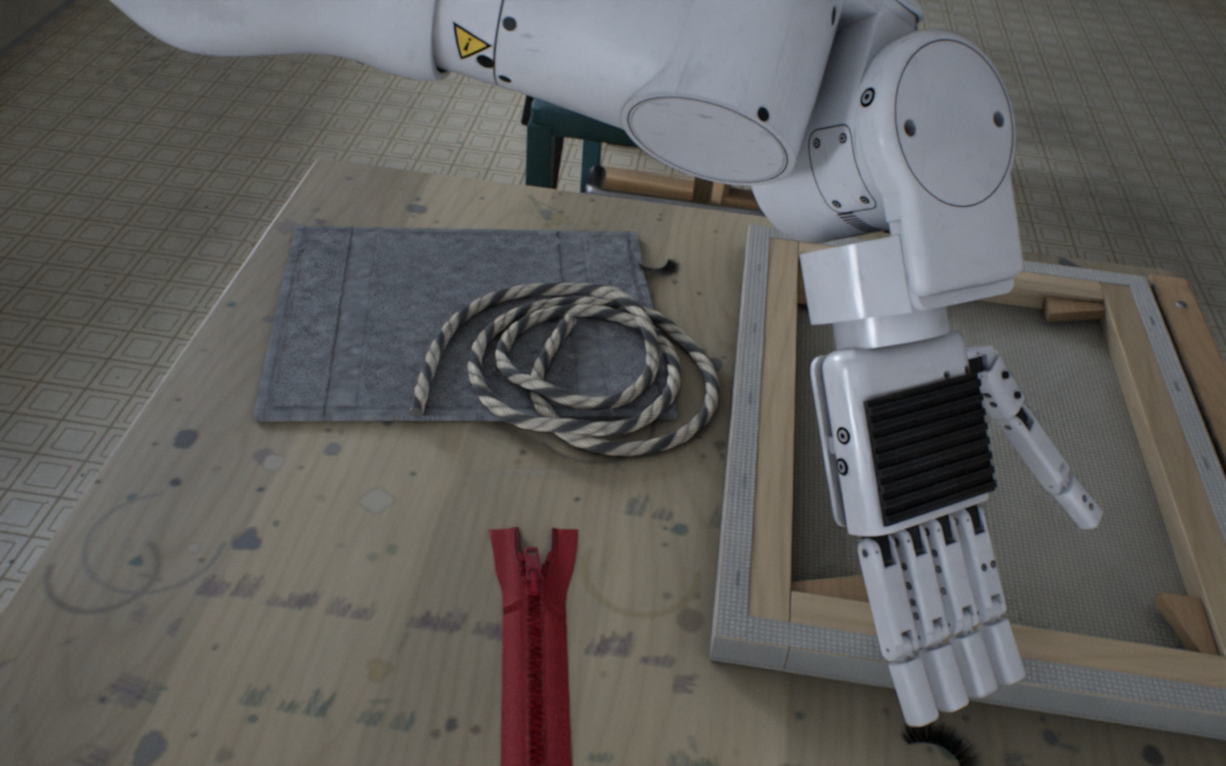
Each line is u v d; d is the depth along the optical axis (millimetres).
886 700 586
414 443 706
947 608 549
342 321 787
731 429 711
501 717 562
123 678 563
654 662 593
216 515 649
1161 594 633
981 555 558
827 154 503
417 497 671
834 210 520
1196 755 574
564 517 667
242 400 724
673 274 867
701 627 613
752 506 656
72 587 603
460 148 2549
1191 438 731
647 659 594
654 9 468
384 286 821
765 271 842
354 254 849
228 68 2767
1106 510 700
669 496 686
